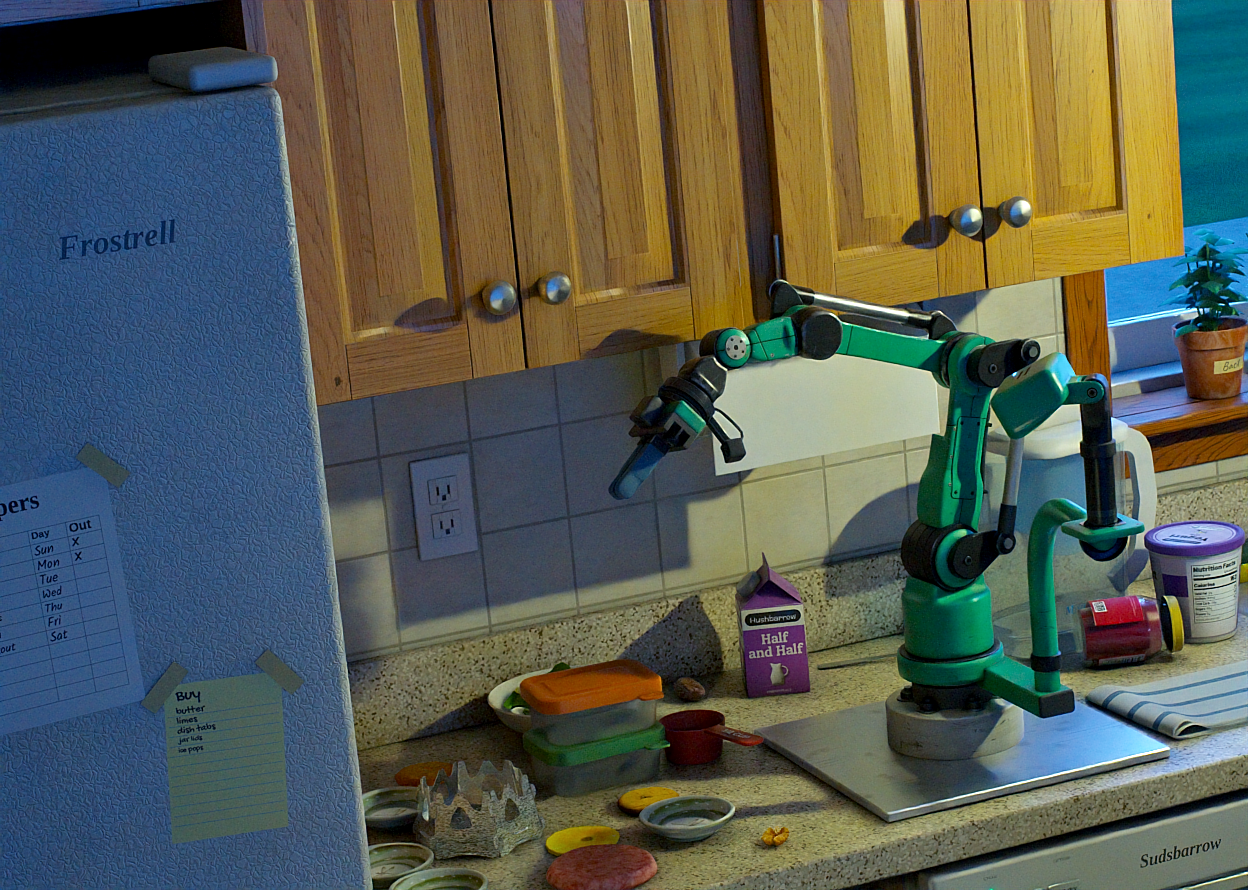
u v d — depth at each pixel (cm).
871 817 315.9
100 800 257.6
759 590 355.8
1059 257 341.1
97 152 248.4
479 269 314.7
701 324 325.5
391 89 308.0
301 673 262.7
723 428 340.2
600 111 317.1
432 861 309.4
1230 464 392.8
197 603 258.0
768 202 328.4
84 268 249.6
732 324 326.9
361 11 305.5
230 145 252.6
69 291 249.4
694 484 363.8
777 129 325.1
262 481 258.4
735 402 340.3
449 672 354.2
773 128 325.0
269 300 256.0
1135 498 371.1
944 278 335.9
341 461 346.2
